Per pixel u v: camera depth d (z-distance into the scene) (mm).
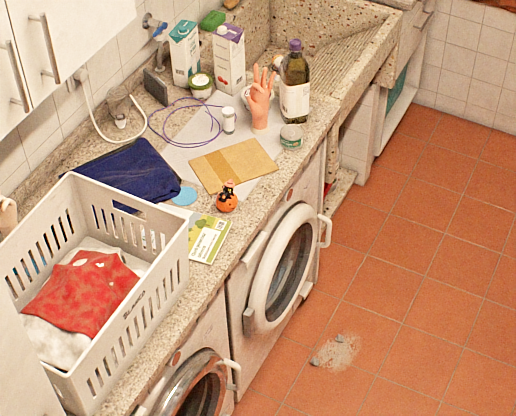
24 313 1696
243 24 2757
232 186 1937
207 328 2035
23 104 1346
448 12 3253
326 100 2334
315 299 2897
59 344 1635
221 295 2047
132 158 2112
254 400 2603
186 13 2507
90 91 2165
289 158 2130
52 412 1384
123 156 2115
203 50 2548
